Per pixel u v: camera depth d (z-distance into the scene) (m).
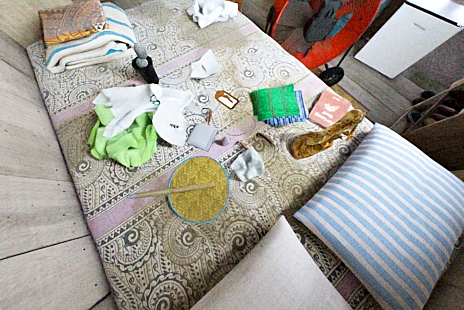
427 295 0.352
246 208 0.496
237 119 0.615
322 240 0.426
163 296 0.412
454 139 0.740
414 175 0.430
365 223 0.389
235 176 0.534
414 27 1.125
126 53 0.720
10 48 0.710
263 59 0.743
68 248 0.424
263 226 0.478
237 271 0.380
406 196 0.412
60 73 0.681
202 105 0.636
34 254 0.352
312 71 1.434
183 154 0.557
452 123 0.717
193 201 0.492
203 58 0.700
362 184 0.430
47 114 0.668
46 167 0.516
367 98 1.334
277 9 0.956
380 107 1.302
